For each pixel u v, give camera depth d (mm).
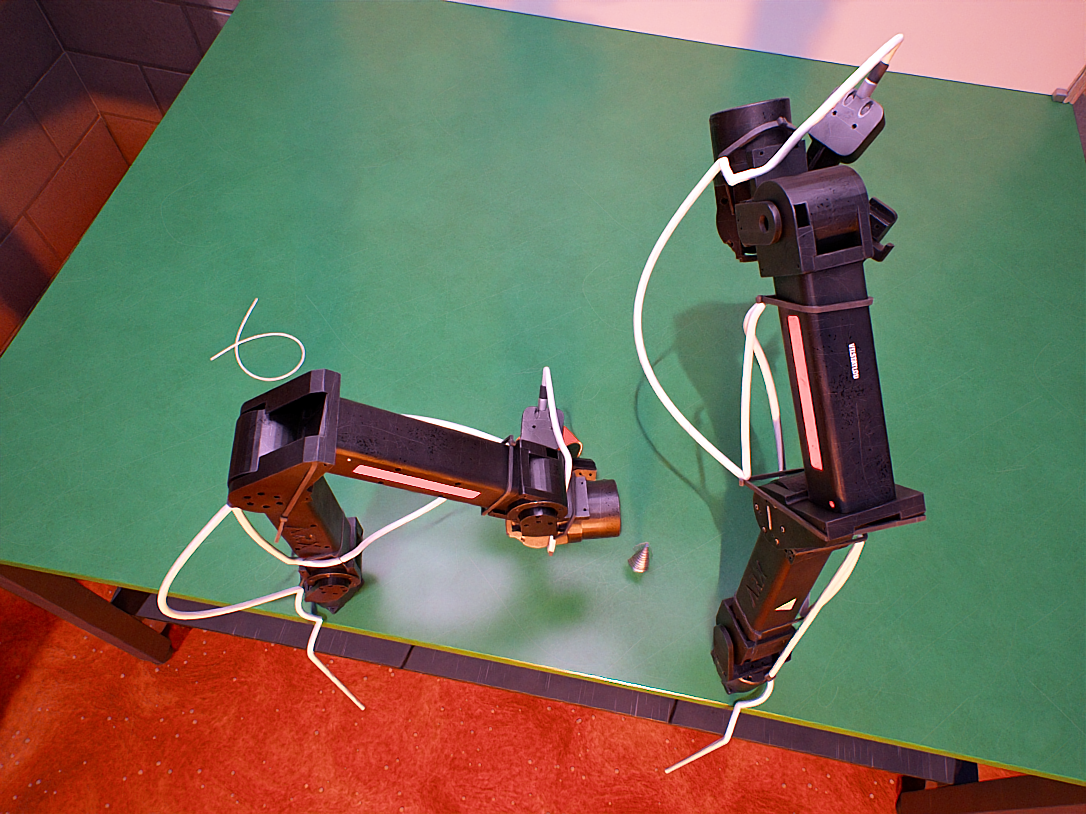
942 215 1365
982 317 1251
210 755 1580
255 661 1676
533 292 1231
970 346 1220
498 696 1664
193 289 1199
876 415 573
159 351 1138
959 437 1134
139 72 2058
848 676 951
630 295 1238
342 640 1472
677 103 1483
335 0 1589
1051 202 1394
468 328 1188
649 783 1594
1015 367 1204
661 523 1040
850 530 575
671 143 1425
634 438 1105
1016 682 959
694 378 1163
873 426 574
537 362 1163
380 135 1395
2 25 1847
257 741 1597
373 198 1316
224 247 1244
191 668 1662
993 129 1488
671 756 1622
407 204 1313
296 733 1608
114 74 2083
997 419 1153
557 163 1383
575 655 946
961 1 1427
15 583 1155
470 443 698
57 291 1183
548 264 1262
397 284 1225
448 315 1199
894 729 923
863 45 1528
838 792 1605
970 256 1318
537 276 1248
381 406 1110
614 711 1433
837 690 942
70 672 1647
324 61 1491
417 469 651
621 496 1058
